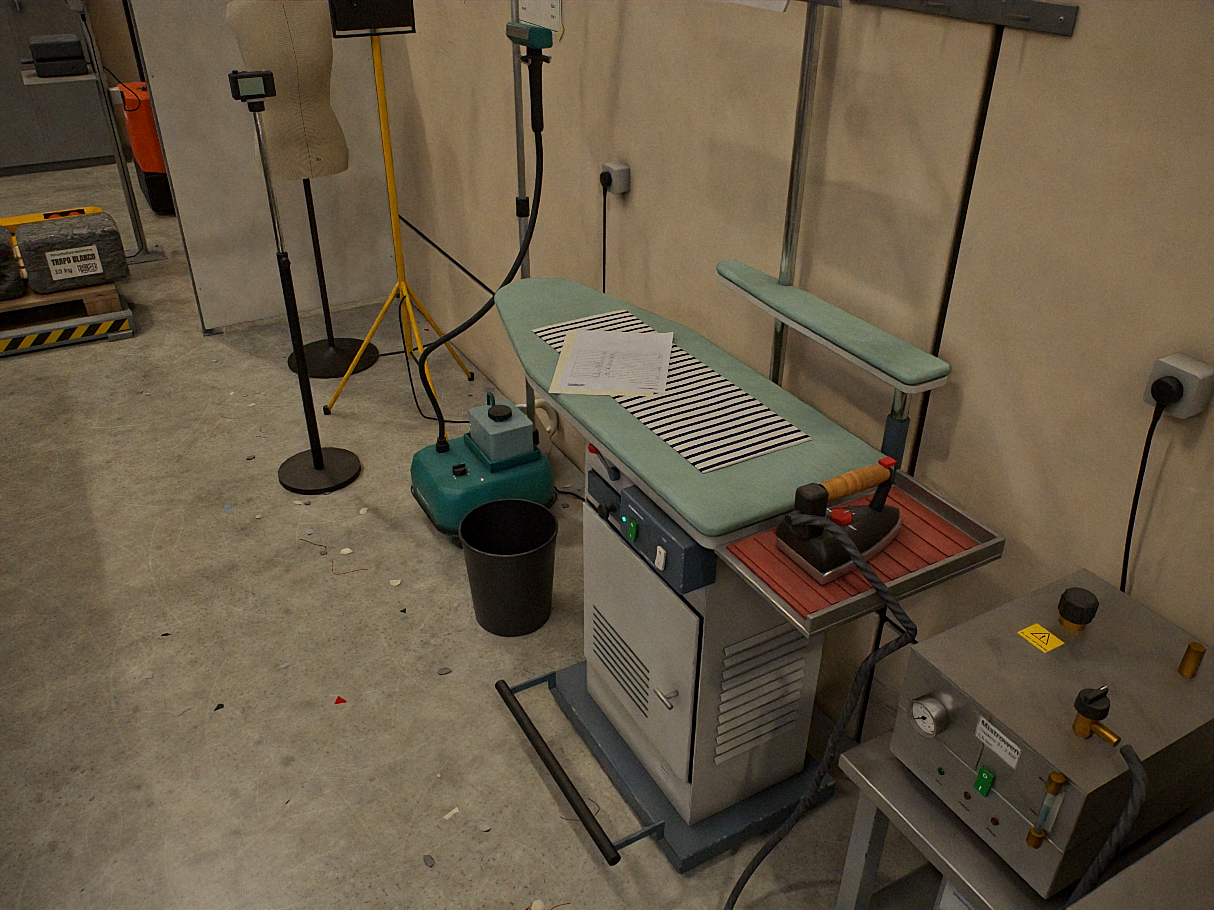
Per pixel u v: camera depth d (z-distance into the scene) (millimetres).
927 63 1669
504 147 3294
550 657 2629
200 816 2185
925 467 1921
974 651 1407
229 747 2355
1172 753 1283
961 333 1755
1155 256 1403
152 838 2135
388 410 3798
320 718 2436
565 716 2448
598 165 2761
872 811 1571
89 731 2394
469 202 3705
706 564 1671
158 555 2999
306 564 2966
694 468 1721
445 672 2572
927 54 1664
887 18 1720
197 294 4289
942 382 1740
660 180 2498
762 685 1973
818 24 1792
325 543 3058
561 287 2445
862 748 1567
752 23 2036
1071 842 1247
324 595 2842
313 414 3276
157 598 2825
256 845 2122
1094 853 1314
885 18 1724
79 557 2987
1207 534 1441
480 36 3237
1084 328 1534
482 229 3658
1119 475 1545
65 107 6491
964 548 1570
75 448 3536
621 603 2064
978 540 1602
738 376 2030
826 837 2150
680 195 2435
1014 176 1575
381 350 4260
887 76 1754
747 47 2069
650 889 2038
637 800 2143
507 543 2803
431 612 2782
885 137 1795
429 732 2400
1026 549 1750
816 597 1465
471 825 2170
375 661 2611
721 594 1770
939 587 1973
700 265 2436
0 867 2071
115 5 6736
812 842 2139
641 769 2213
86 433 3629
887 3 1706
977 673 1368
